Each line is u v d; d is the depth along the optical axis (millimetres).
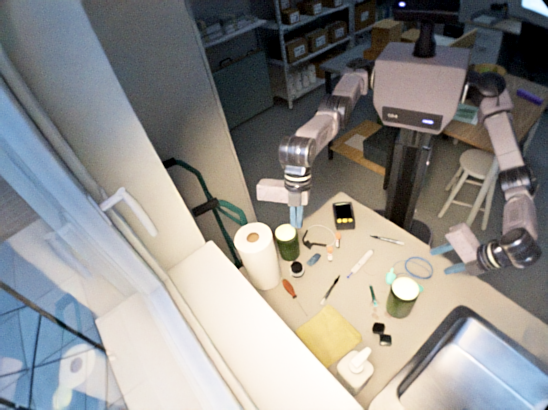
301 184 700
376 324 837
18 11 352
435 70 887
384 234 1059
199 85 1234
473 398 786
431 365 880
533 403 703
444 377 848
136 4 934
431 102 966
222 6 2849
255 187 2711
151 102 1148
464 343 868
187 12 1049
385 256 999
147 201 653
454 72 858
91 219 478
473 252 681
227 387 513
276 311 940
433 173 2416
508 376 763
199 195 1539
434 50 911
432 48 902
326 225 1136
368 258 999
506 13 2697
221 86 3099
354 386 651
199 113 1301
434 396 819
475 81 867
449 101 929
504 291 1651
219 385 497
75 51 429
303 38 3174
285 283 974
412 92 980
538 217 1927
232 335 644
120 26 942
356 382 651
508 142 809
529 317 759
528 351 697
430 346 776
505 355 743
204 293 729
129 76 1048
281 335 624
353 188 2472
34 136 366
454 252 1901
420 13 785
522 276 1682
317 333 858
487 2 2943
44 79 422
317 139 714
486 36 2748
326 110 841
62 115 465
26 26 370
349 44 3599
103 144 533
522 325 750
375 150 2291
